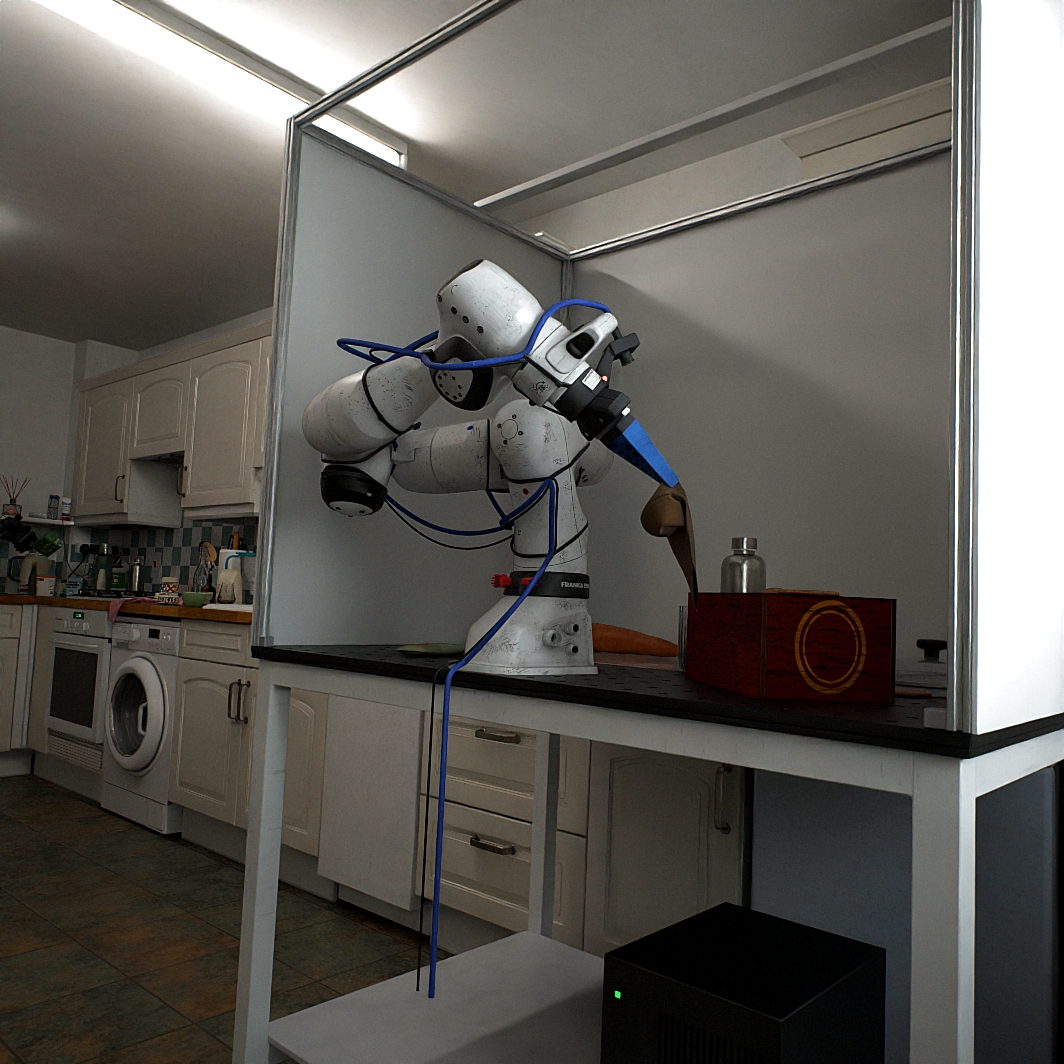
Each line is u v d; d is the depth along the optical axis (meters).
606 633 1.804
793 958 1.300
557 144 2.724
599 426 1.019
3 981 2.172
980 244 0.786
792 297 1.781
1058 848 1.528
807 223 1.773
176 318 4.657
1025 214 0.902
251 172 2.996
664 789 1.983
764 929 1.414
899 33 2.137
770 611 0.996
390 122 2.641
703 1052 1.167
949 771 0.774
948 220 1.588
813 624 1.004
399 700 1.280
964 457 0.779
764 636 0.993
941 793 0.777
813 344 1.742
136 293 4.288
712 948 1.325
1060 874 1.535
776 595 0.999
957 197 0.803
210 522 4.589
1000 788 1.541
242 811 3.096
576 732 1.057
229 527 4.460
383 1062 1.427
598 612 2.043
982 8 0.803
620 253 2.092
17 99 2.607
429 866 2.457
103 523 4.787
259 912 1.489
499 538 2.007
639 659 1.628
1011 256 0.860
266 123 2.678
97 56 2.376
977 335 0.781
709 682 1.139
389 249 1.787
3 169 3.055
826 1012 1.195
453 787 2.422
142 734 3.527
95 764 3.909
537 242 2.092
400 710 2.584
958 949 0.757
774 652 0.994
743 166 2.679
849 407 1.681
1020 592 0.861
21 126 2.760
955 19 0.818
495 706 1.150
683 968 1.246
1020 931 1.502
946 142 1.587
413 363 1.226
